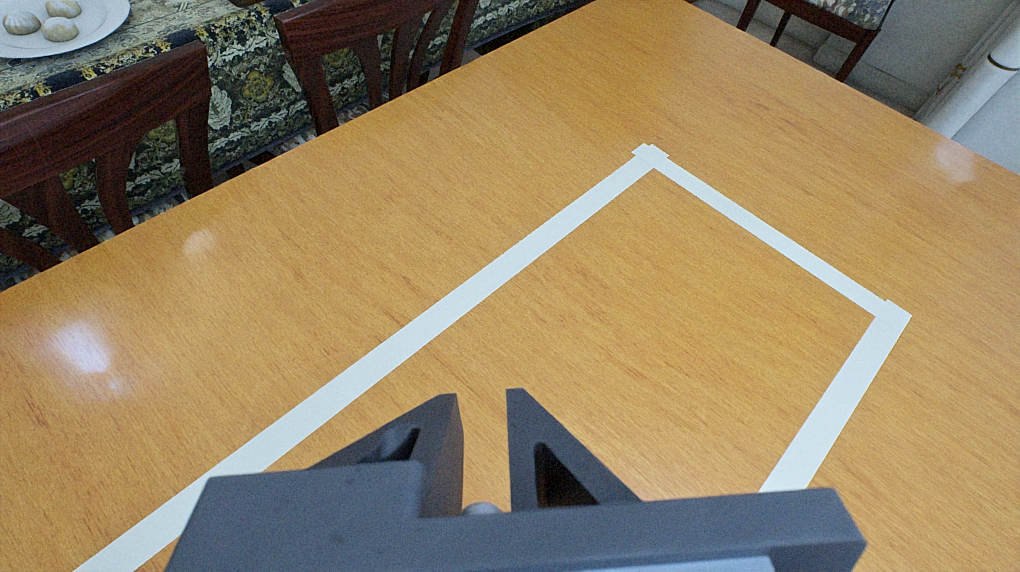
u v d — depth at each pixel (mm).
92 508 475
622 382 598
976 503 558
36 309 579
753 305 679
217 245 651
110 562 453
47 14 886
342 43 824
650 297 670
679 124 880
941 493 560
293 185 719
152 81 643
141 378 547
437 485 88
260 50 997
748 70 995
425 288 644
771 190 808
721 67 992
